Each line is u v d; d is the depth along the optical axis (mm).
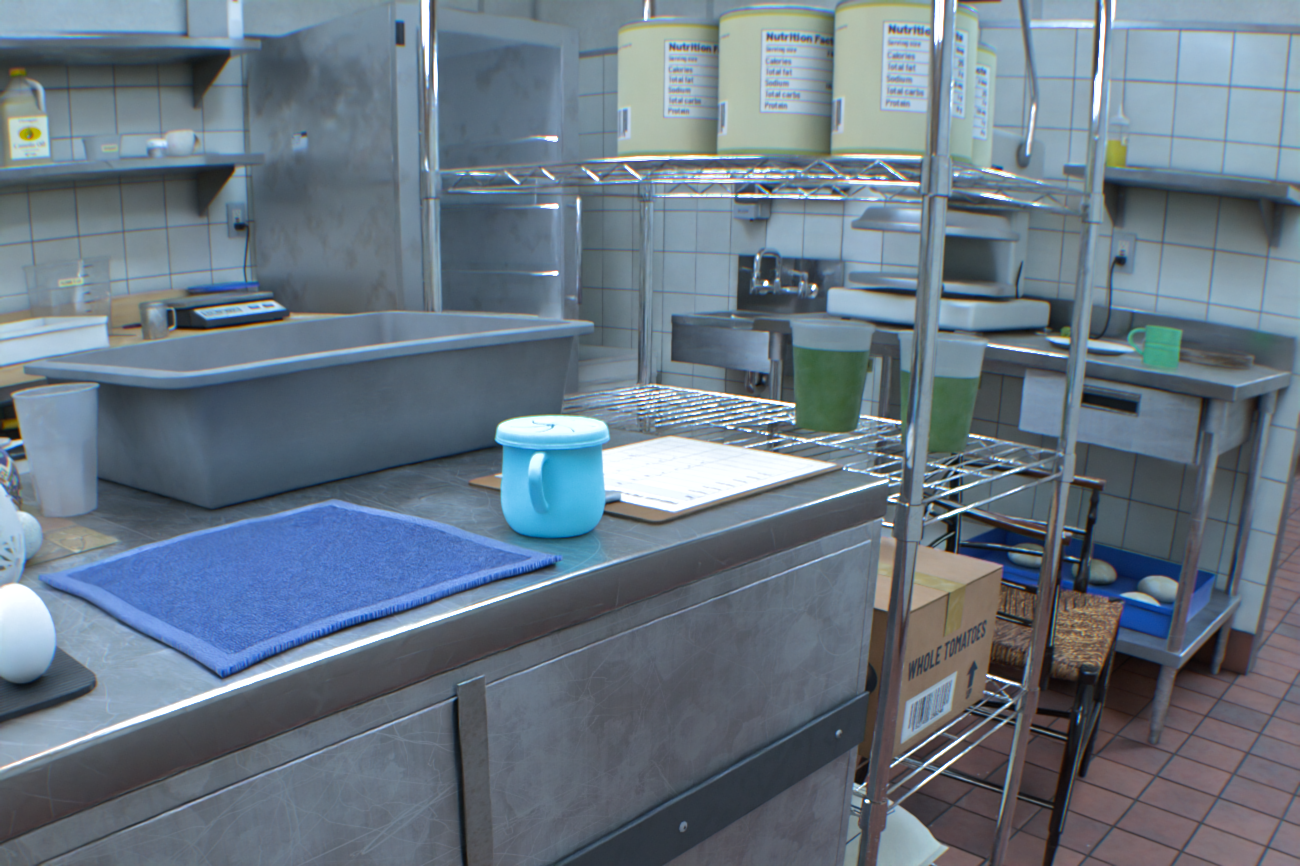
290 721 641
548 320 1241
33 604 582
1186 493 2989
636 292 4106
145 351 1180
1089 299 1339
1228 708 2827
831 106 1131
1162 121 2625
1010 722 2030
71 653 654
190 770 603
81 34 2748
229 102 3188
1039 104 2841
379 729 699
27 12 2606
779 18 1076
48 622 591
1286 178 2461
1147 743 2625
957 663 1460
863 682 1181
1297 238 2504
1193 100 2543
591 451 841
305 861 687
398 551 821
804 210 3508
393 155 2821
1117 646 2591
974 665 1511
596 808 896
